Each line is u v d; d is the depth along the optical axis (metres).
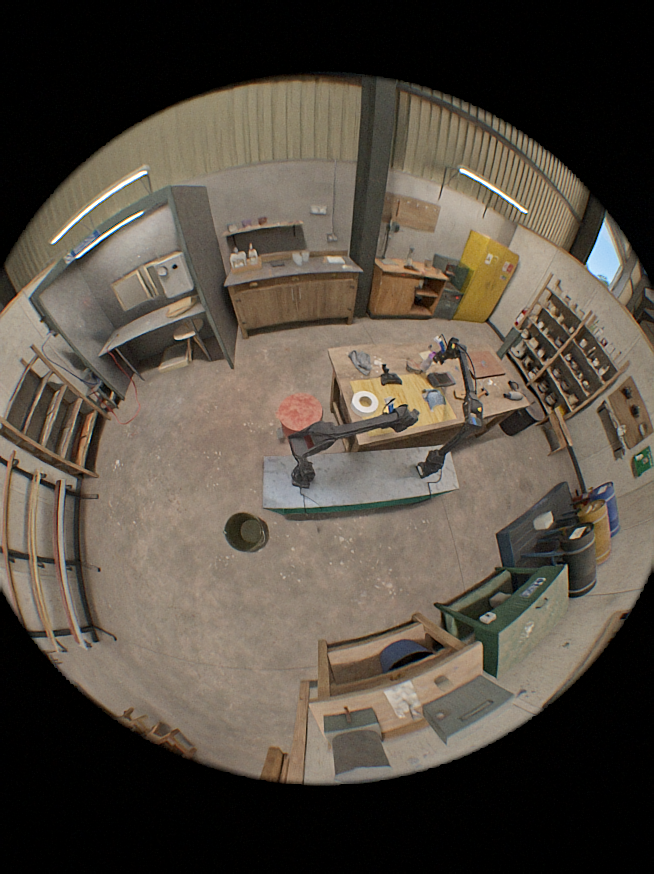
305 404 1.617
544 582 0.632
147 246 1.238
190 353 2.438
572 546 0.660
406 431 1.184
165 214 1.008
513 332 1.355
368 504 1.602
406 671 0.570
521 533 1.355
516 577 1.128
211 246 1.583
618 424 0.881
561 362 1.875
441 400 1.278
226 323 2.248
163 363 2.450
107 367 1.858
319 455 1.235
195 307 1.911
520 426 1.826
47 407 1.095
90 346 1.474
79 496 1.461
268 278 1.995
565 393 1.815
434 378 1.336
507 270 2.055
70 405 1.464
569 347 1.599
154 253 1.363
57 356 1.198
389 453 1.246
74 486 1.455
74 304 1.010
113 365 1.985
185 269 1.162
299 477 1.036
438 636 0.808
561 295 1.394
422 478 1.164
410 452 1.250
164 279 1.140
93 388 1.735
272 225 1.687
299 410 1.588
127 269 1.337
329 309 2.556
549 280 1.341
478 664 0.428
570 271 0.979
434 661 0.570
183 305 1.868
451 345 0.977
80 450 1.515
